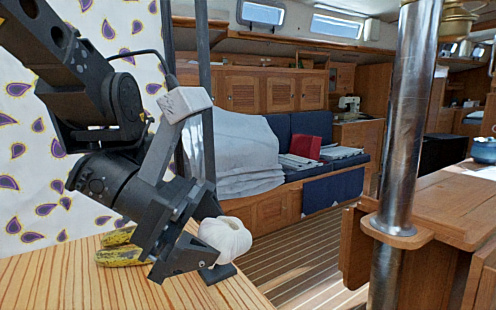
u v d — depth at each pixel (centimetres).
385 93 331.6
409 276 84.9
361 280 96.2
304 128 273.1
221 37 214.8
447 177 104.0
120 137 27.3
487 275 56.9
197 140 153.5
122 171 27.2
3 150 48.9
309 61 305.3
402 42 55.9
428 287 80.3
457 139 316.5
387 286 68.0
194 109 22.2
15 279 45.8
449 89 512.1
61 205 55.7
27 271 47.9
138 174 27.4
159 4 58.2
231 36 210.0
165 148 26.1
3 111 47.9
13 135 49.3
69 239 57.8
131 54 24.5
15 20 16.0
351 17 271.5
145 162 26.8
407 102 56.8
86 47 23.5
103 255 47.3
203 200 32.8
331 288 142.6
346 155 246.8
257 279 151.1
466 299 60.8
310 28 249.6
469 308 60.5
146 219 25.3
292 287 144.1
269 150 173.4
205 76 37.6
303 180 209.3
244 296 40.7
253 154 166.8
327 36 266.0
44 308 39.3
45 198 53.9
